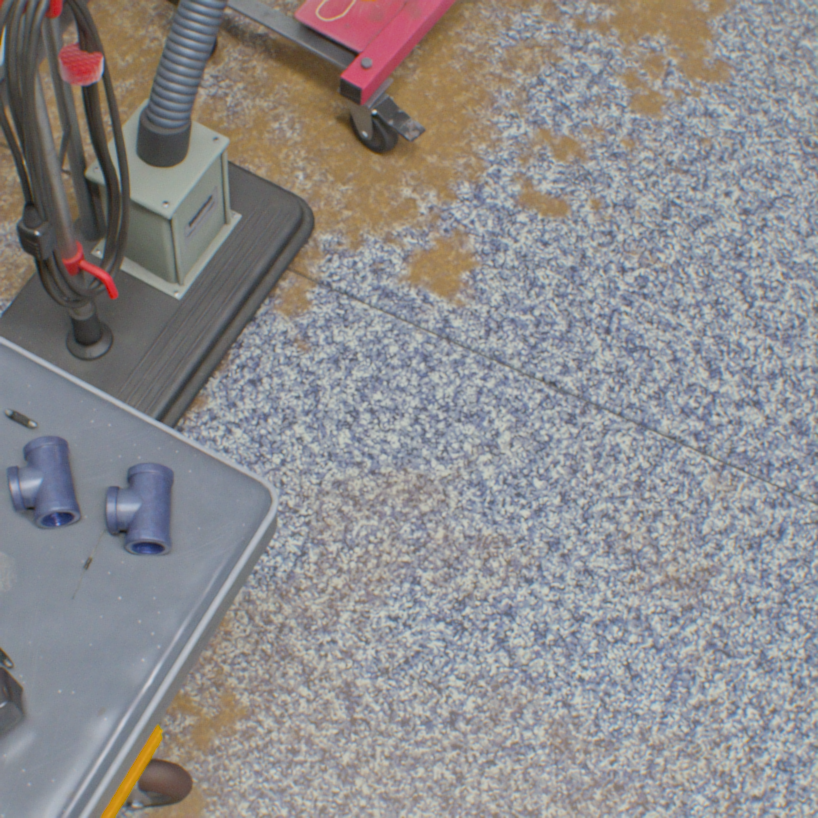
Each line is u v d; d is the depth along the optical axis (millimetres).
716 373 1876
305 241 1880
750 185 2018
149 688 1117
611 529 1766
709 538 1770
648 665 1691
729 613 1727
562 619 1710
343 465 1778
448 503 1766
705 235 1973
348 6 1921
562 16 2134
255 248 1836
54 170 1431
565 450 1810
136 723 1111
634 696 1673
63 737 1084
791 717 1673
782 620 1728
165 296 1795
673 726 1659
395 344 1859
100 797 1099
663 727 1658
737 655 1704
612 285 1924
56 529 1160
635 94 2076
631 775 1630
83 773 1076
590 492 1786
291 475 1767
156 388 1737
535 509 1771
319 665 1663
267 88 2031
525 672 1677
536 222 1960
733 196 2007
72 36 2051
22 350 1250
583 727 1652
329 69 2054
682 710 1669
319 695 1647
